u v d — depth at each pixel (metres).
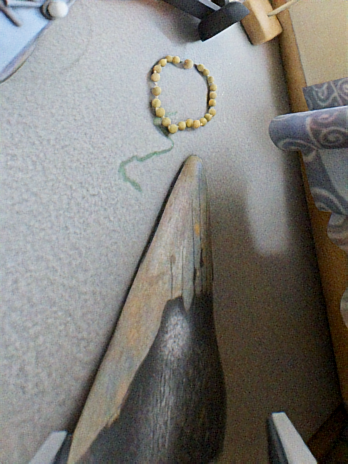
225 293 0.134
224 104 0.204
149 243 0.115
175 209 0.126
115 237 0.109
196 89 0.188
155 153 0.140
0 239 0.084
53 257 0.092
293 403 0.134
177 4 0.184
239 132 0.203
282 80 0.309
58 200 0.100
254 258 0.158
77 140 0.114
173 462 0.076
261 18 0.281
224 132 0.189
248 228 0.165
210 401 0.090
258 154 0.208
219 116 0.193
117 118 0.133
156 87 0.155
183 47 0.199
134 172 0.127
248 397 0.119
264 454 0.113
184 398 0.085
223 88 0.213
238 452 0.107
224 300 0.132
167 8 0.206
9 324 0.078
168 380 0.086
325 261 0.196
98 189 0.112
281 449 0.055
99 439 0.074
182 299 0.103
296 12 0.340
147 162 0.134
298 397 0.138
